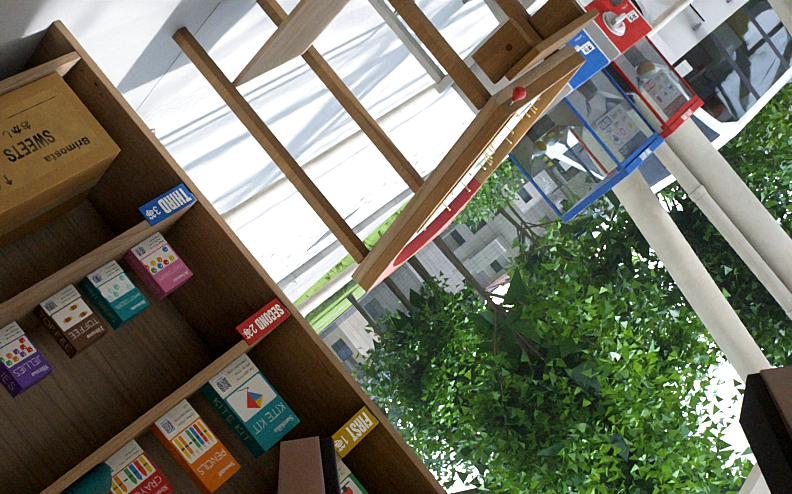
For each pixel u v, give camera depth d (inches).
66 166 100.39
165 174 106.51
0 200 95.37
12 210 96.41
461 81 116.80
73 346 95.19
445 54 116.50
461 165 120.21
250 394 103.42
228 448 108.69
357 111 144.13
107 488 89.32
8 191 96.14
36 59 109.16
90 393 103.41
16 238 104.86
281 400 104.87
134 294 101.31
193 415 98.81
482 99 116.39
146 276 103.40
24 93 101.55
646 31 168.69
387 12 158.11
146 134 105.89
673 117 164.14
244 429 101.86
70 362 103.77
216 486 96.54
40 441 98.61
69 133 102.14
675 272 255.98
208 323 111.59
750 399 7.12
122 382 105.75
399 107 198.08
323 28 140.48
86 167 101.48
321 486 6.65
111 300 99.56
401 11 117.11
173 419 97.38
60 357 103.45
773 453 6.86
